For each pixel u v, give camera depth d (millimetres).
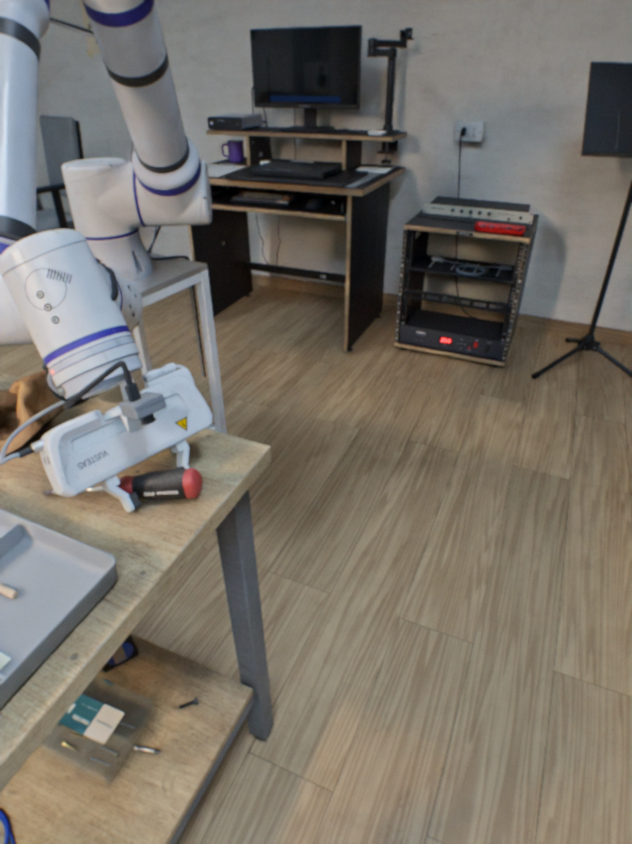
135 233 1395
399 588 1443
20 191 704
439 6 2252
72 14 2938
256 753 1095
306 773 1062
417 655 1278
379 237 2631
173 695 977
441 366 2474
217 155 3041
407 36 2218
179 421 647
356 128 2661
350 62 2283
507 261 2699
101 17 837
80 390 558
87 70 3086
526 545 1564
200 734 918
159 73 969
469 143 2490
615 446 1957
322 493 1763
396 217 2814
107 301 588
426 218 2366
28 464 698
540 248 2603
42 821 803
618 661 1252
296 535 1609
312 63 2347
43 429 764
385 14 2349
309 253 3130
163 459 705
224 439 740
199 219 1358
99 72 3062
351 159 2489
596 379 2367
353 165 2528
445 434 2030
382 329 2814
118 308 609
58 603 513
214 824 987
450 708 1169
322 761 1081
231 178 2275
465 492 1759
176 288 1448
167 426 637
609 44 2084
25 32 727
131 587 533
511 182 2503
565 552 1539
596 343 2366
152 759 883
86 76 3109
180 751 894
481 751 1092
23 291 554
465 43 2286
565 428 2055
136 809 820
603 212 2409
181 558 576
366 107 2590
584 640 1301
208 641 1315
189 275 1474
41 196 3741
